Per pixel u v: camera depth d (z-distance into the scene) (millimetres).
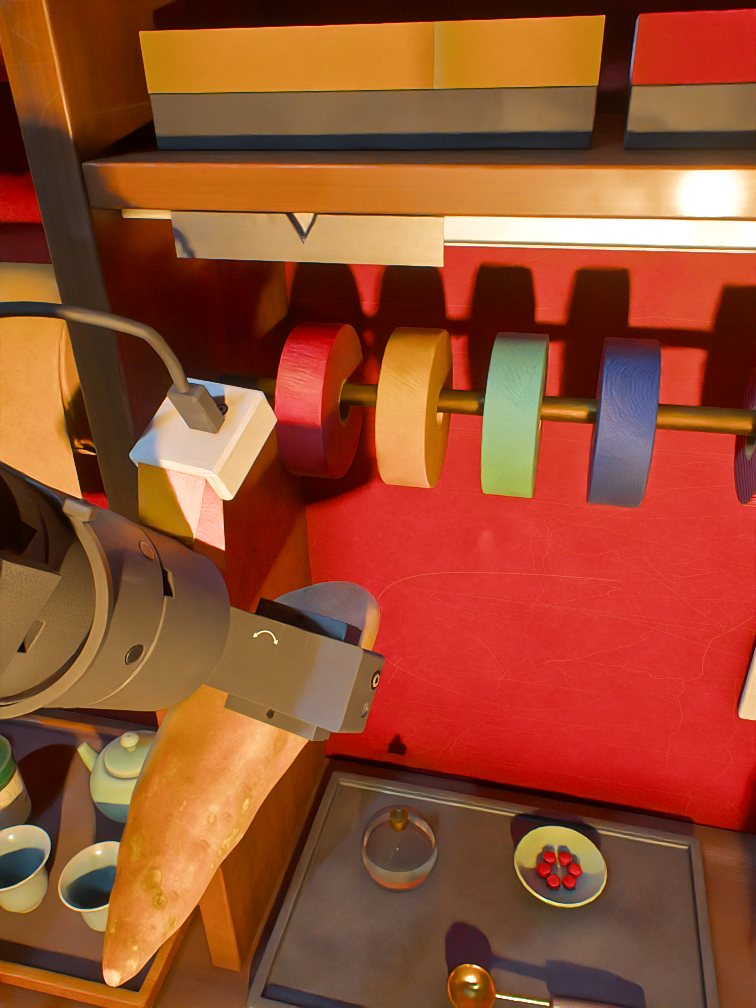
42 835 585
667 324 459
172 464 254
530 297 470
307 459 389
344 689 236
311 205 274
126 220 319
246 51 287
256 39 284
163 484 258
